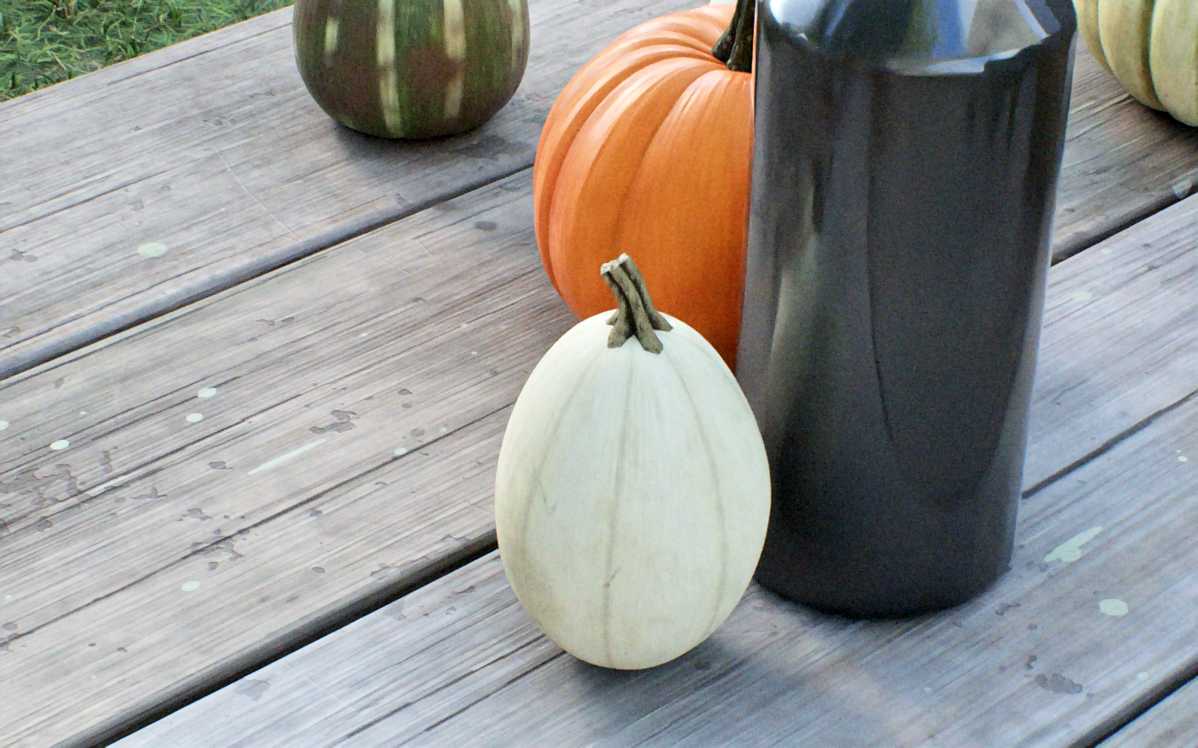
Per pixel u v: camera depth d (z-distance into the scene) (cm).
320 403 69.5
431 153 81.7
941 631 61.7
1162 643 61.4
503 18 80.3
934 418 58.9
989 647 61.2
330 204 78.8
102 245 76.4
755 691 59.7
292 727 58.3
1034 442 68.6
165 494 65.8
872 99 55.2
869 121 55.5
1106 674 60.4
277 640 61.1
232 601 62.1
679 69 67.7
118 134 82.4
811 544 61.0
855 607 61.4
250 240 76.8
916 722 58.8
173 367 70.9
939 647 61.1
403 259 76.0
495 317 73.4
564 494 56.5
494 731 58.3
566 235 68.0
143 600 62.1
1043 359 72.1
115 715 58.5
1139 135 83.8
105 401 69.4
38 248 76.2
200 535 64.4
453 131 82.0
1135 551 64.5
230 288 75.3
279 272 75.3
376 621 61.6
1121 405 70.2
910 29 54.9
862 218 56.6
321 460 67.2
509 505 57.7
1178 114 82.9
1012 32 55.2
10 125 82.8
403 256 76.2
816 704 59.3
